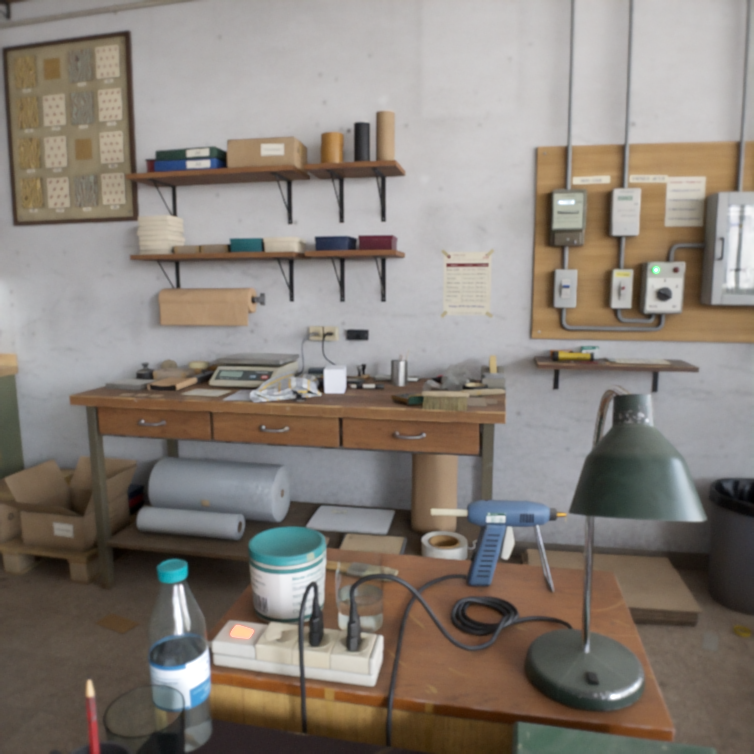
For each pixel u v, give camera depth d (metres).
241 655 0.767
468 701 0.711
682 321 2.501
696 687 1.868
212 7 2.713
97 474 2.428
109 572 2.501
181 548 2.414
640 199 2.461
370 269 2.753
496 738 0.701
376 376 2.734
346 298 2.796
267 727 0.764
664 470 0.522
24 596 2.440
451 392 2.049
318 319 2.839
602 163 2.470
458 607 0.911
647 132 2.432
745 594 2.269
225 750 0.658
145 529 2.532
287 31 2.662
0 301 3.184
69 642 2.124
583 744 0.584
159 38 2.785
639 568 2.518
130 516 2.982
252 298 2.794
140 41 2.806
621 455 0.538
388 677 0.757
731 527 2.277
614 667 0.727
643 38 2.380
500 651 0.810
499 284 2.647
